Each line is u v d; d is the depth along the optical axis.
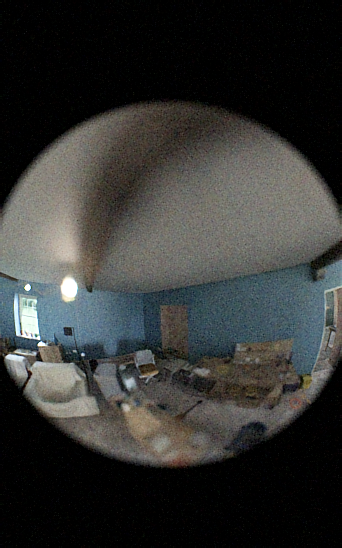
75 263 0.730
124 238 0.548
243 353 1.312
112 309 3.120
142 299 4.146
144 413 0.407
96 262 0.565
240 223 0.399
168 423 0.283
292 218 0.173
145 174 0.124
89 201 0.150
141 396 0.721
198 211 0.371
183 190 0.260
